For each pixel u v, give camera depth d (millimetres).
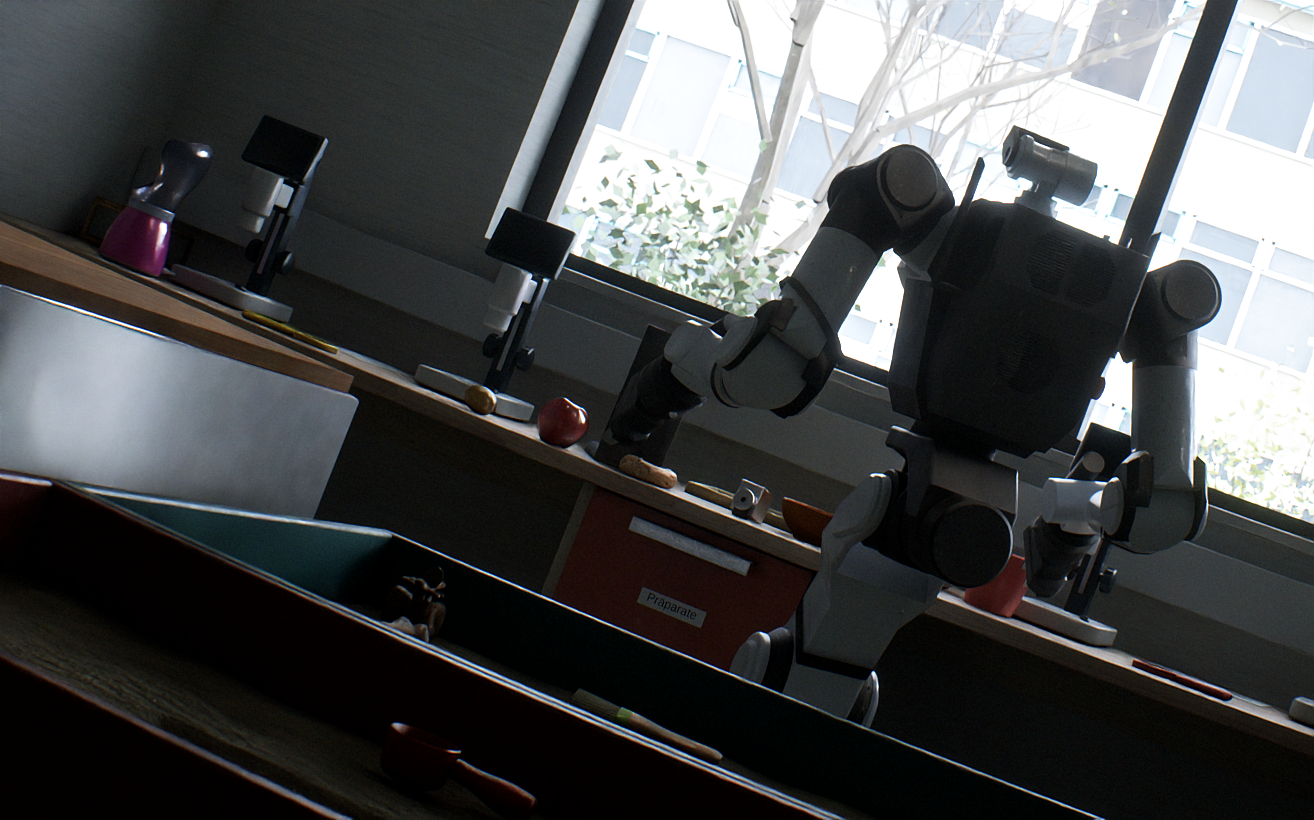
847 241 3532
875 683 3764
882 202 3528
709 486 4501
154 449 2716
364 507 4915
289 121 5130
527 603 2681
